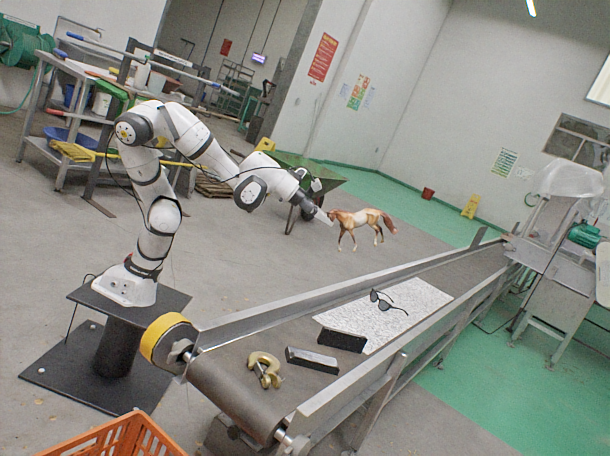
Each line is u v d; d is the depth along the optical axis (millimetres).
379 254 5073
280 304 1556
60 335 1891
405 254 5547
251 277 3169
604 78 10749
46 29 4720
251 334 1408
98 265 2524
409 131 13034
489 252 4628
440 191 12654
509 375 3340
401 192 11458
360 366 1378
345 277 3927
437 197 12698
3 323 1827
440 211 10954
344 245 4856
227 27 12801
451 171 12499
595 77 10807
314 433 1289
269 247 3882
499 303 5131
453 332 2864
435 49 12627
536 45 11429
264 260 3560
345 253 4595
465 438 2353
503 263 4348
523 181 11645
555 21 11217
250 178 1448
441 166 12625
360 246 5073
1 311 1887
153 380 1840
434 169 12719
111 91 2974
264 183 1454
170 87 3809
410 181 13054
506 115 11800
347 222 1531
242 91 11993
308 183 4249
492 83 11943
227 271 3107
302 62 8497
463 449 2256
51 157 3236
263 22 12217
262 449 1570
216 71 13027
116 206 3406
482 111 12078
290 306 1604
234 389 1154
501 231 11918
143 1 5564
